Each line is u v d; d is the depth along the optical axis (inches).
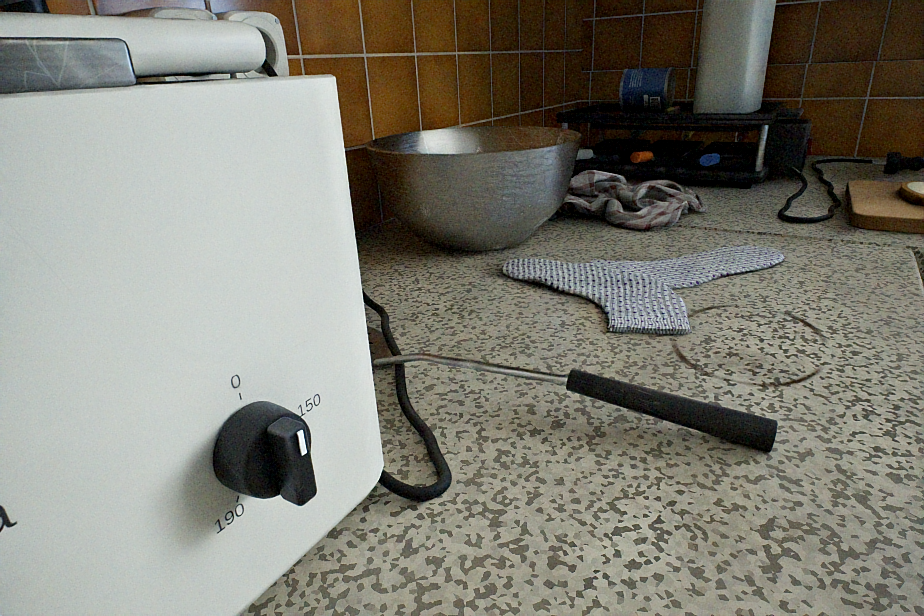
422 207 24.00
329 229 8.76
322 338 9.03
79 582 6.39
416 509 11.25
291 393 8.66
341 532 10.78
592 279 21.60
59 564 6.17
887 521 10.44
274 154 7.67
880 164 37.92
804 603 8.98
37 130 5.35
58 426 5.93
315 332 8.87
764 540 10.16
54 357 5.79
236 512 8.11
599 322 18.78
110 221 6.03
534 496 11.44
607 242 26.78
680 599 9.14
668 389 14.86
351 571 9.93
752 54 34.56
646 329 17.83
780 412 13.70
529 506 11.19
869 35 41.10
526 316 19.47
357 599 9.41
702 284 21.44
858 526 10.36
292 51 24.89
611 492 11.45
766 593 9.17
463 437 13.34
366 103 29.30
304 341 8.71
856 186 31.93
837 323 17.94
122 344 6.36
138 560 6.96
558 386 15.23
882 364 15.54
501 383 15.50
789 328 17.77
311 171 8.27
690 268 22.36
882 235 25.92
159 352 6.74
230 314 7.49
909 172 38.11
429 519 10.99
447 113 35.51
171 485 7.17
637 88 40.00
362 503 11.47
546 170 23.51
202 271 7.04
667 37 47.75
